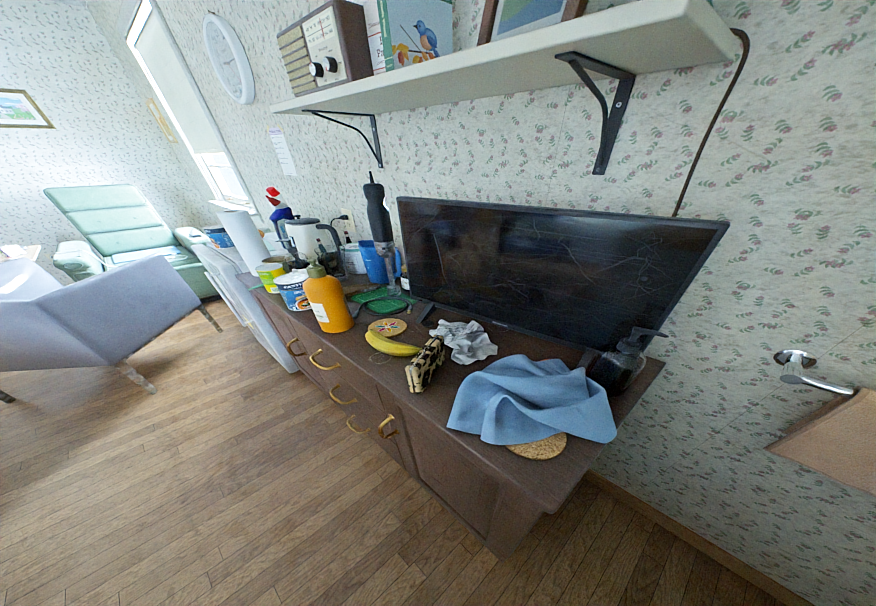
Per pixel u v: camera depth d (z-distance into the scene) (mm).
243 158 1615
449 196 786
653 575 830
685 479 779
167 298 1597
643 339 506
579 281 507
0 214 2202
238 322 2129
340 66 567
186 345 1877
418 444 684
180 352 1810
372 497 1029
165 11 1281
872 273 382
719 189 434
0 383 1579
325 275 648
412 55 493
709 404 623
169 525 959
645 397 721
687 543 897
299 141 1135
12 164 2128
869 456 426
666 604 777
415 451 767
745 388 559
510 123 579
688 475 765
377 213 706
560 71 401
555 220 466
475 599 790
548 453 424
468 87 490
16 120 2047
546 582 820
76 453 1197
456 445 502
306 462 1150
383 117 788
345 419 1335
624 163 493
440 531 934
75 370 1668
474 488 576
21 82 1992
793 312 454
